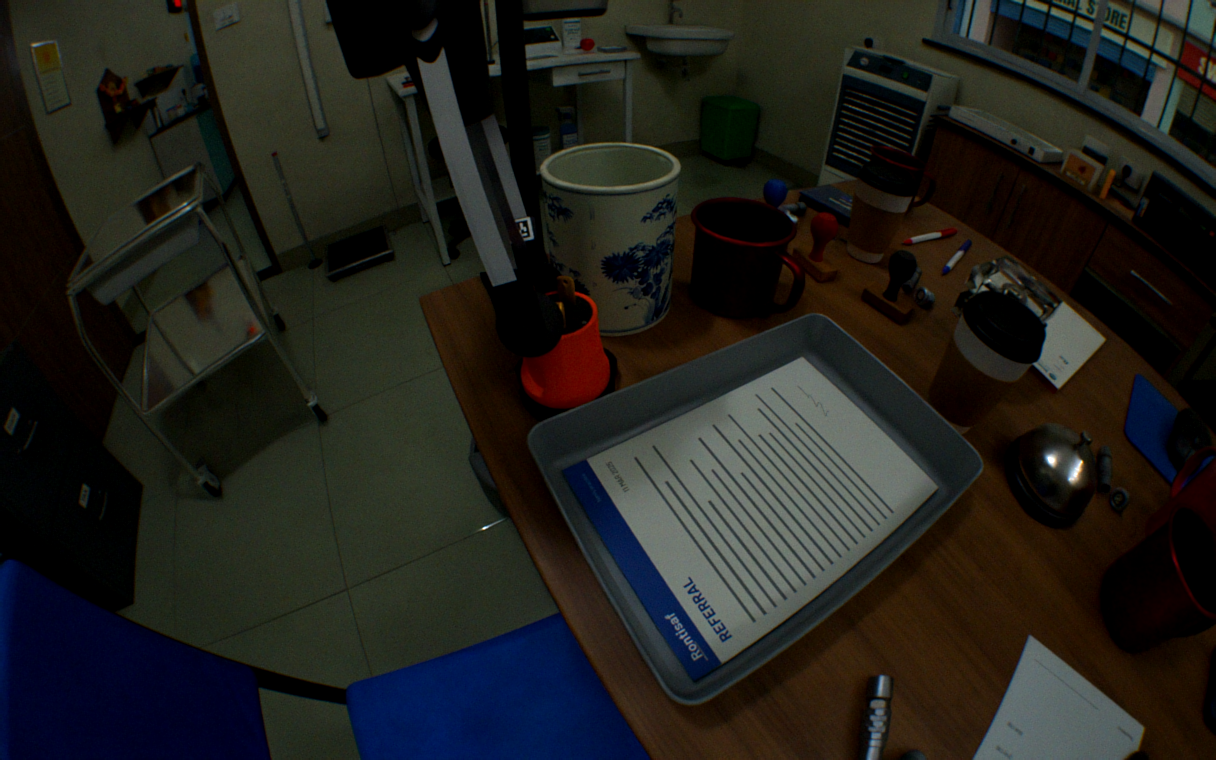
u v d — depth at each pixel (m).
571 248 0.329
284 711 0.671
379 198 1.950
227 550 0.915
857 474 0.283
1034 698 0.169
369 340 1.502
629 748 0.393
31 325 0.723
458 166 0.187
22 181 0.603
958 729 0.169
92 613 0.144
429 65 0.163
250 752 0.216
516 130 0.676
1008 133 1.102
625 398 0.292
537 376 0.303
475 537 1.023
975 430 0.314
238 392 1.314
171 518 0.945
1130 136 0.892
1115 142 0.960
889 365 0.364
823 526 0.258
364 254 1.821
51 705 0.071
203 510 0.985
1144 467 0.275
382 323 1.567
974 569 0.235
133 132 1.716
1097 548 0.230
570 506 0.271
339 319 1.589
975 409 0.278
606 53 1.595
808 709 0.190
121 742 0.108
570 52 1.646
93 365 1.119
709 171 2.570
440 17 0.153
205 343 0.935
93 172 1.284
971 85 1.390
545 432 0.273
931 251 0.514
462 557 0.986
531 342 0.243
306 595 0.873
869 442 0.301
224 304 1.057
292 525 0.997
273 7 1.095
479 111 0.192
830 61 1.933
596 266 0.333
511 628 0.879
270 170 1.541
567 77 1.554
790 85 2.227
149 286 1.909
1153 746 0.112
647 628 0.222
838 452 0.296
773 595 0.230
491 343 0.375
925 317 0.414
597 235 0.314
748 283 0.370
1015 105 1.265
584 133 2.320
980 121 1.174
